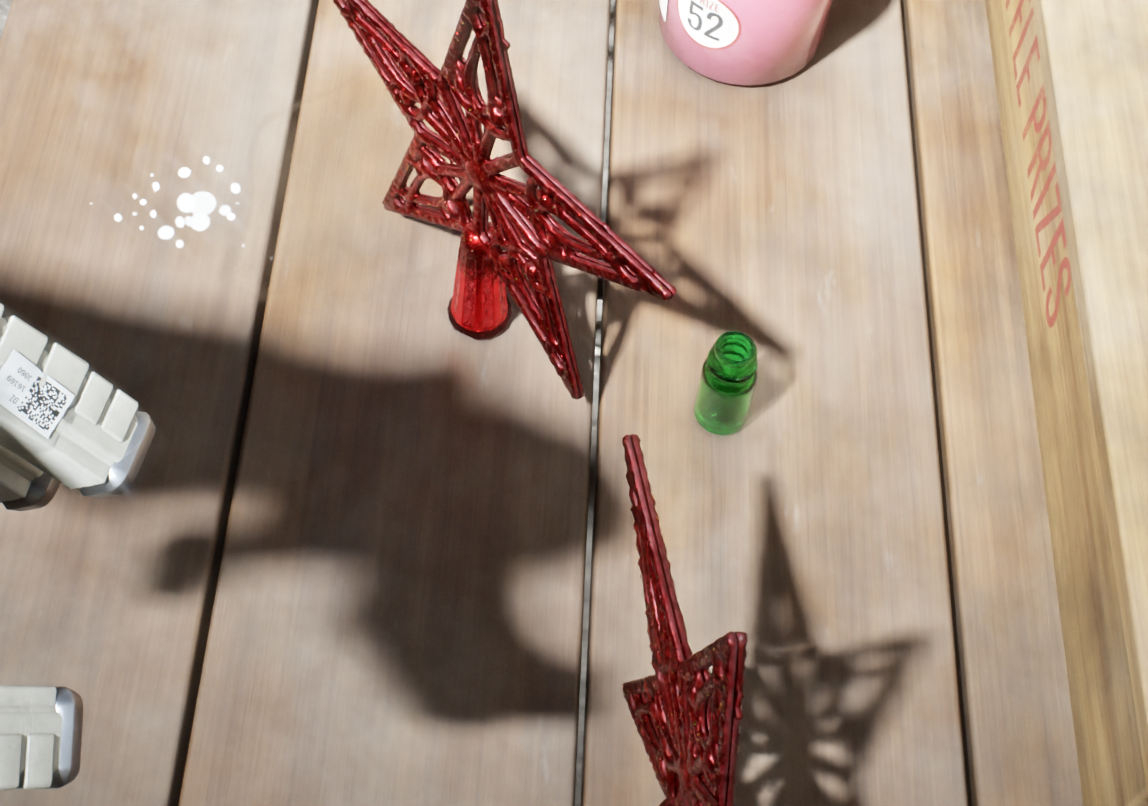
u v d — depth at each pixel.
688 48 0.802
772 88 0.812
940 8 0.848
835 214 0.772
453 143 0.651
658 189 0.774
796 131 0.798
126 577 0.655
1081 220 0.652
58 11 0.812
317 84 0.797
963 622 0.666
